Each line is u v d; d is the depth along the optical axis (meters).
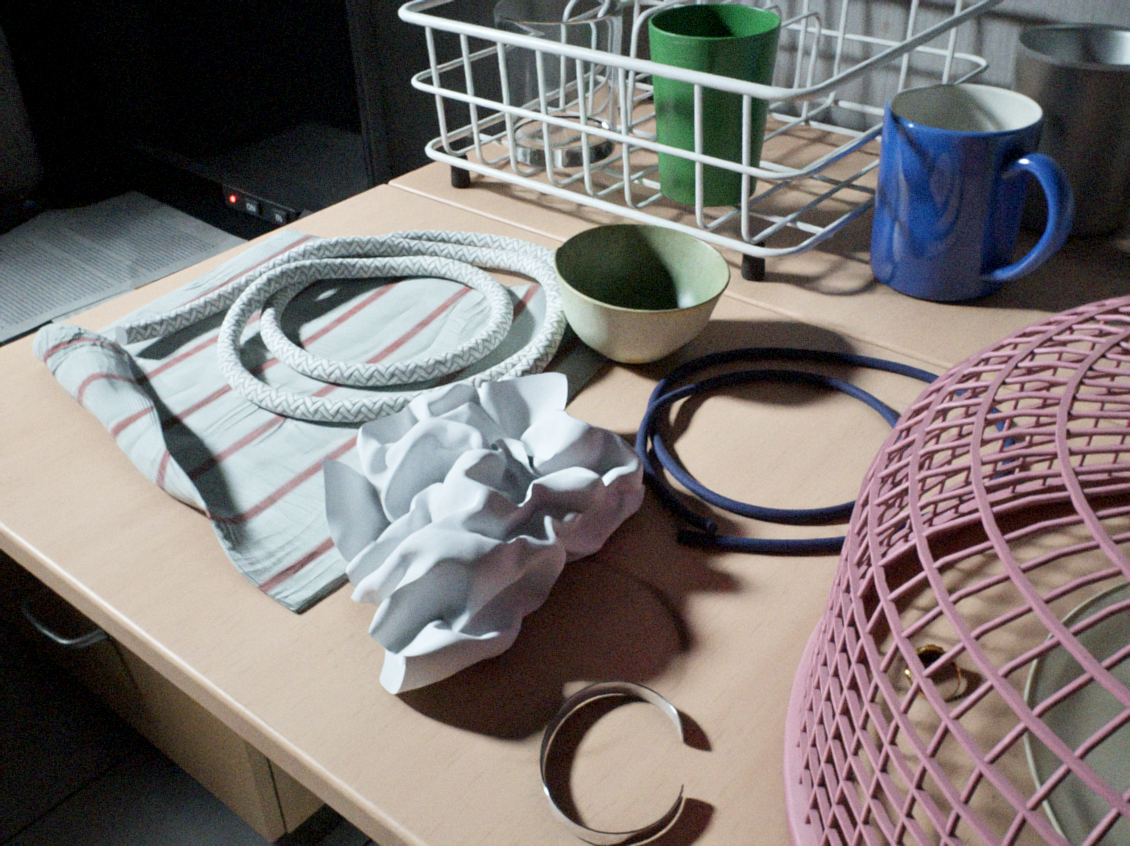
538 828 0.362
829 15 0.851
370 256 0.694
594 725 0.396
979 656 0.269
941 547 0.466
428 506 0.456
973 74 0.736
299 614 0.446
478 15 1.073
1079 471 0.301
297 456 0.532
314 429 0.550
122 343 0.609
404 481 0.467
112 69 1.182
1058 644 0.263
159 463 0.502
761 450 0.526
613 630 0.434
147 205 1.243
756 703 0.402
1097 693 0.386
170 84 1.125
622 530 0.482
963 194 0.596
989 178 0.591
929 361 0.588
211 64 1.066
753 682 0.410
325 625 0.441
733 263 0.682
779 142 0.843
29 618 1.201
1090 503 0.487
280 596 0.453
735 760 0.382
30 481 0.524
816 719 0.347
